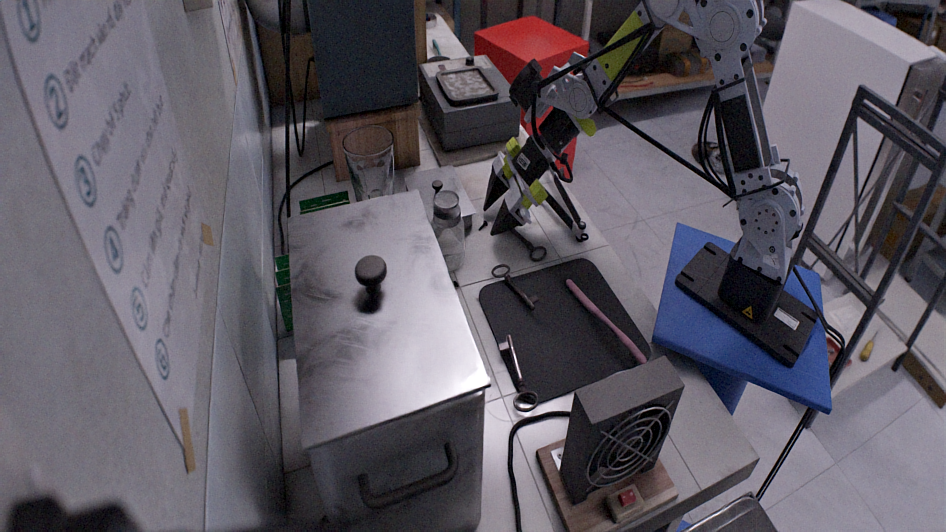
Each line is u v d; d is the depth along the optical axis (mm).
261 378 584
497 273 849
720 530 538
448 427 420
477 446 456
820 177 1992
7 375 142
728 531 537
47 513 95
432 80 1146
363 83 944
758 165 638
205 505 317
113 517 98
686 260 834
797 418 1628
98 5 255
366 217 564
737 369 679
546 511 574
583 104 764
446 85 1099
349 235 541
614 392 507
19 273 158
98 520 96
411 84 981
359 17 880
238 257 569
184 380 320
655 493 577
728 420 660
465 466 462
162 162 344
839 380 1591
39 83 183
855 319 1784
